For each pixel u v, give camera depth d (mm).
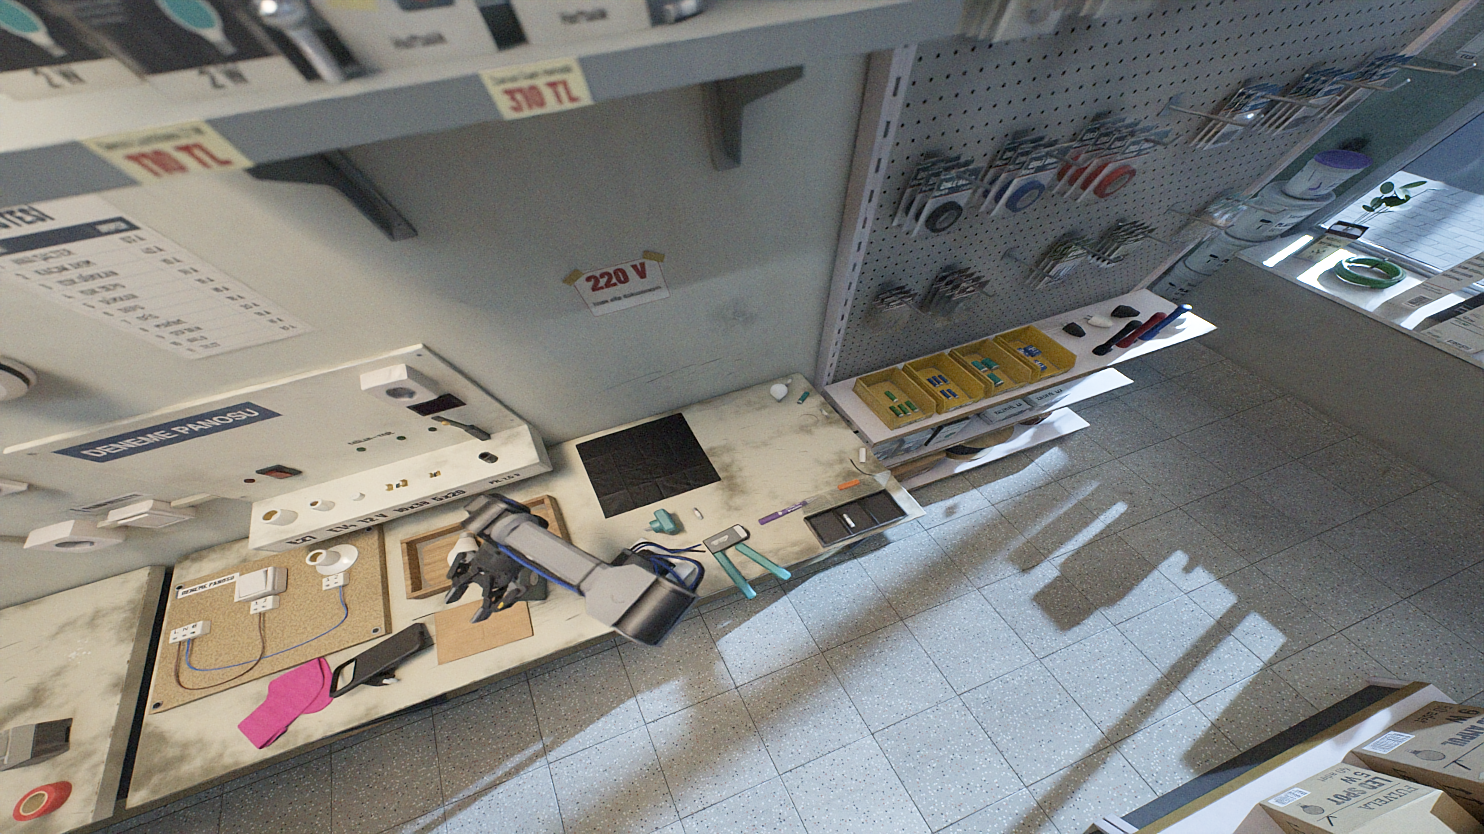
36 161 230
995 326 1258
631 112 471
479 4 362
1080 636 1474
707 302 785
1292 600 1506
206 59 239
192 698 751
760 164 578
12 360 480
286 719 736
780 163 587
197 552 926
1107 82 619
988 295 850
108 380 538
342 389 663
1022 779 1269
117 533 769
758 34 289
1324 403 1905
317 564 833
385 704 748
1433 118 1555
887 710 1380
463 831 1263
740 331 899
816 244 748
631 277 673
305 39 238
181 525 841
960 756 1306
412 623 822
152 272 451
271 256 477
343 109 252
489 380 773
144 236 423
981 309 1129
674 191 571
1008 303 1152
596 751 1356
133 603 870
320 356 611
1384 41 740
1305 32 662
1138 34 567
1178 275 2259
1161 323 1173
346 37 252
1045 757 1295
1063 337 1255
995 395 1135
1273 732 1303
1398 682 1299
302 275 505
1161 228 1069
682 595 458
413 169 450
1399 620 1456
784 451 1001
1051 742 1315
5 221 380
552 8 269
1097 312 1307
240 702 760
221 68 244
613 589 454
